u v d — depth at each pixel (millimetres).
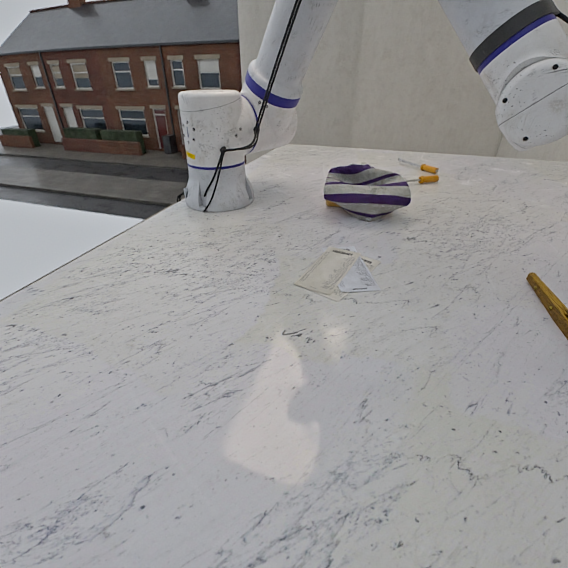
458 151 2911
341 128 3489
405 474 300
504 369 408
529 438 329
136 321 491
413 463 309
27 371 406
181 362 420
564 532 256
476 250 686
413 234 755
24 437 330
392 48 2686
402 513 273
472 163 1361
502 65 410
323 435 334
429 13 2501
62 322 488
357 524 266
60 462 309
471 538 256
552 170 1263
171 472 302
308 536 259
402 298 540
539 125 401
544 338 455
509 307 517
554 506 274
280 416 353
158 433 336
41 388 383
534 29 380
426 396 374
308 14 699
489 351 435
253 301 534
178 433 336
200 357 428
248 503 280
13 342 450
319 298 541
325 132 3560
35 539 254
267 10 3155
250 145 823
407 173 1221
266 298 541
